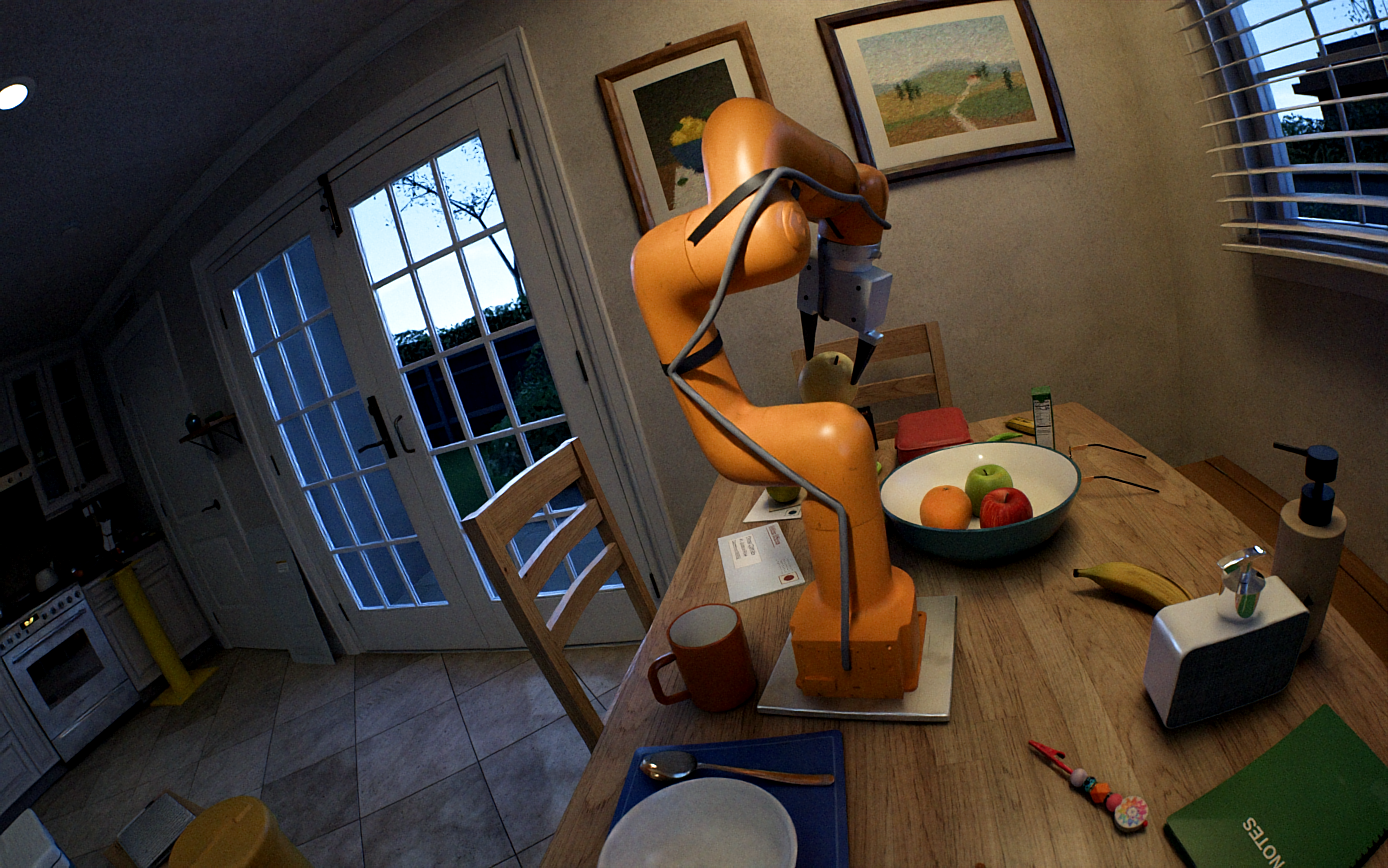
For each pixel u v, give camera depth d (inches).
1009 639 21.03
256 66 51.88
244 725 82.78
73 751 71.45
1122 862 10.37
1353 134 13.04
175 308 85.11
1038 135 47.41
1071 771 13.81
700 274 17.75
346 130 64.14
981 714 18.02
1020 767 15.20
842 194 18.53
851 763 18.16
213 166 69.72
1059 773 14.27
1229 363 40.75
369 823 56.34
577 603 42.55
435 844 52.08
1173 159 40.45
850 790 17.04
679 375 20.87
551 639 37.29
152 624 97.00
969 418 60.20
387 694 85.03
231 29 41.78
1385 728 6.85
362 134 64.11
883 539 20.63
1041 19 42.53
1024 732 16.44
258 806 40.38
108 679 87.29
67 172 43.32
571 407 71.75
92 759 74.19
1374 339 18.96
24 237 46.89
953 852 13.38
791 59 51.42
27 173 35.85
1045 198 49.85
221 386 87.75
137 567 103.84
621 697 25.67
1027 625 21.34
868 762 17.94
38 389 86.56
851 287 25.13
